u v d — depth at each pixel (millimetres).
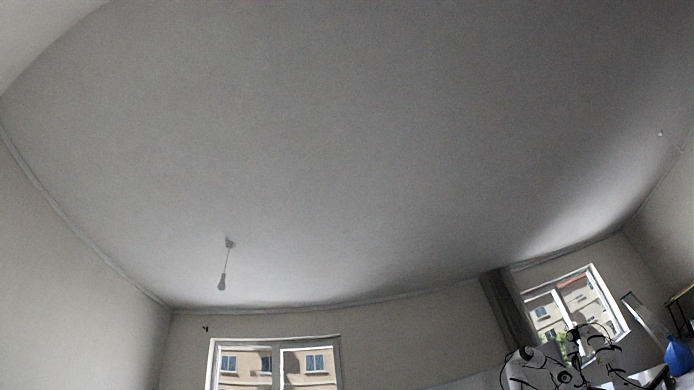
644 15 578
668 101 1042
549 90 1107
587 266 2802
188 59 846
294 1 764
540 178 1669
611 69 944
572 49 897
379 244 2009
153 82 872
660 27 580
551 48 913
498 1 770
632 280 2307
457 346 2336
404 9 824
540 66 999
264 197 1500
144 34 701
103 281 1682
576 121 1272
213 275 2123
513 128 1305
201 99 996
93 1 433
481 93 1132
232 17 764
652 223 2306
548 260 2925
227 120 1102
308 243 1890
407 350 2383
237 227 1670
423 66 1020
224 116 1084
